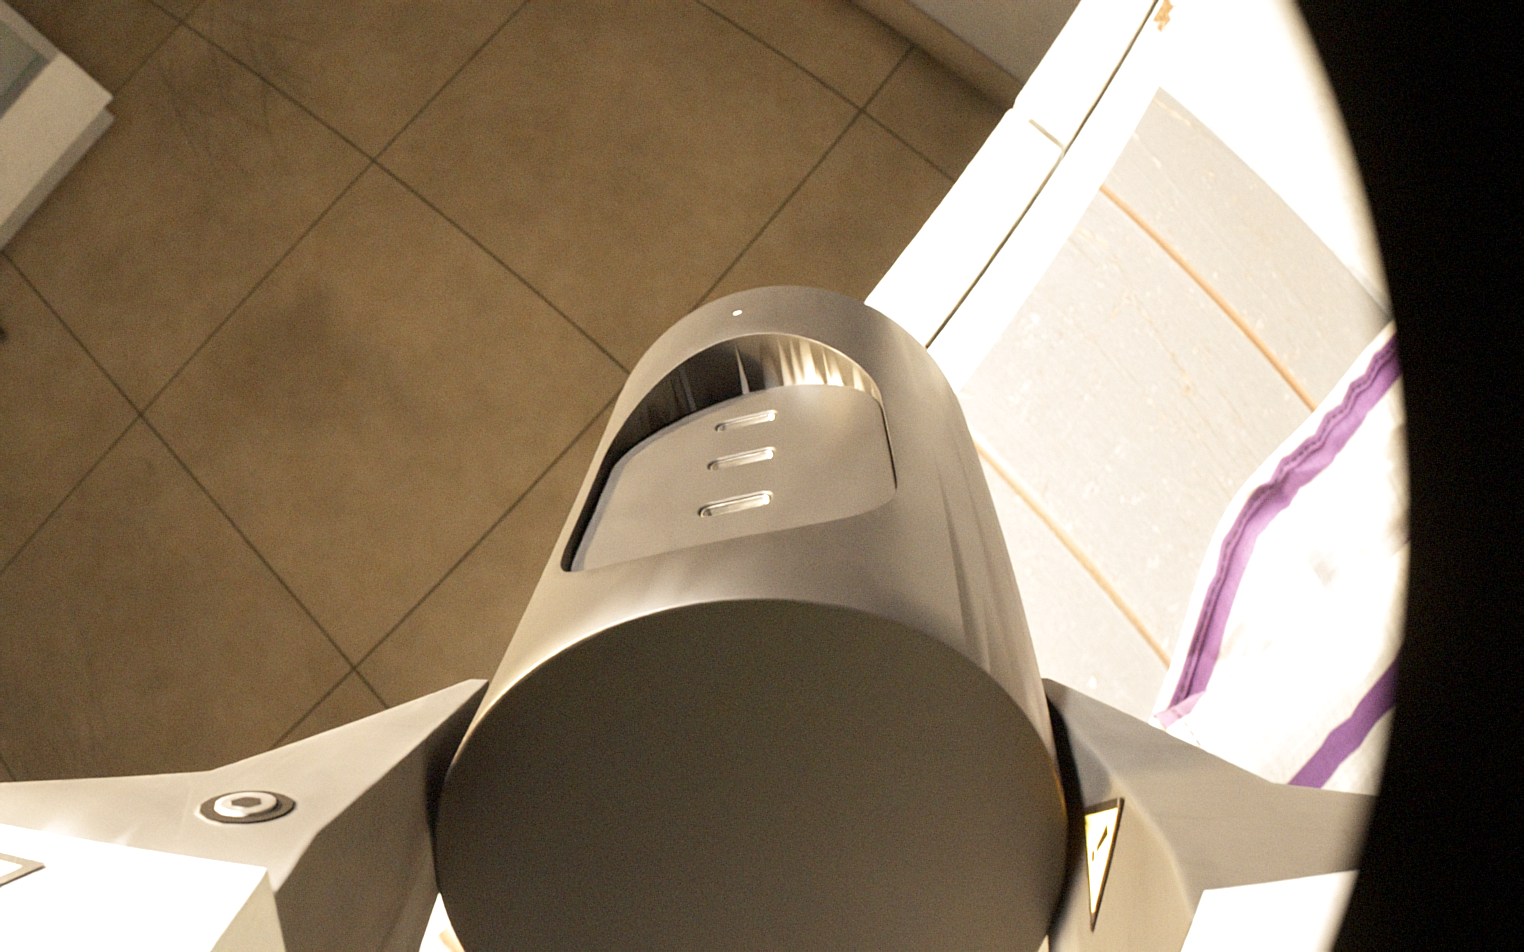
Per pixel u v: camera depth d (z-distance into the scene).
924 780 0.079
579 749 0.097
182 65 1.537
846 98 1.039
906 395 0.122
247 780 0.101
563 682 0.095
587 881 0.103
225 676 1.292
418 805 0.108
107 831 0.092
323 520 1.273
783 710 0.085
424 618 1.187
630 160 1.167
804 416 0.130
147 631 1.359
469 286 1.241
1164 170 0.174
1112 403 0.178
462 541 1.183
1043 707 0.079
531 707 0.098
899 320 0.214
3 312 1.600
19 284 1.597
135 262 1.495
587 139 1.199
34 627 1.447
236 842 0.087
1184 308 0.169
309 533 1.278
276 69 1.449
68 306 1.538
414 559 1.207
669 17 1.171
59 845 0.087
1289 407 0.150
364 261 1.317
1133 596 0.169
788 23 1.088
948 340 0.205
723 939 0.098
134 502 1.409
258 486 1.325
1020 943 0.079
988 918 0.080
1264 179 0.158
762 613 0.082
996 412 0.194
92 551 1.426
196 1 1.555
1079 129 0.198
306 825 0.088
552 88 1.235
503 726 0.101
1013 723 0.073
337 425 1.289
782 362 0.142
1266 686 0.136
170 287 1.455
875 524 0.090
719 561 0.090
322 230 1.356
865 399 0.125
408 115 1.329
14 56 1.431
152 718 1.329
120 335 1.480
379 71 1.365
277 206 1.398
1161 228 0.174
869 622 0.077
